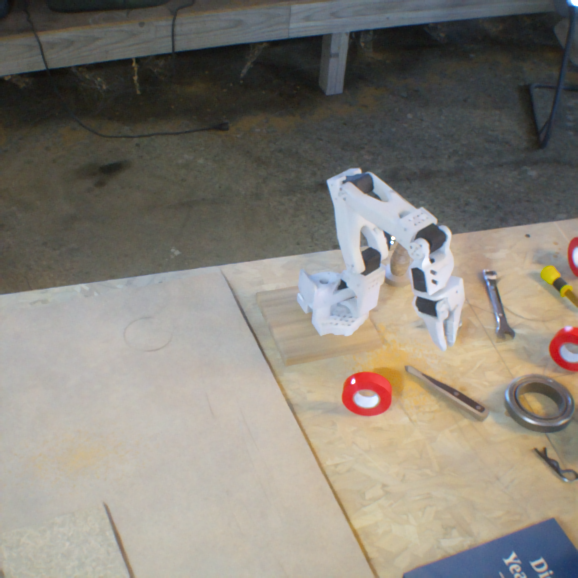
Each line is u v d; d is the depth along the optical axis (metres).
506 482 1.223
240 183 3.406
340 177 1.299
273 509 1.169
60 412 1.279
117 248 3.103
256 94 3.904
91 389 1.314
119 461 1.219
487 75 4.111
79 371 1.339
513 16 4.611
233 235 3.173
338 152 3.584
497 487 1.217
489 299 1.501
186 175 3.436
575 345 1.350
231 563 1.108
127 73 4.014
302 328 1.412
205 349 1.380
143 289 1.477
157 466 1.215
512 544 1.119
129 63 4.084
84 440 1.244
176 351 1.375
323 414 1.307
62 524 1.129
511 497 1.204
